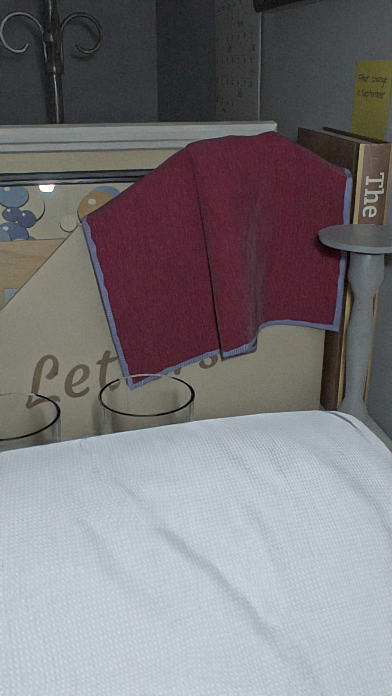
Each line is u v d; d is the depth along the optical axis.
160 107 1.992
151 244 0.515
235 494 0.199
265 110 0.939
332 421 0.245
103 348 0.544
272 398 0.595
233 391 0.584
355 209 0.517
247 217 0.511
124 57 1.985
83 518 0.185
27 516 0.182
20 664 0.157
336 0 0.674
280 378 0.590
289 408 0.603
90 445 0.216
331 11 0.688
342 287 0.547
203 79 1.346
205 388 0.577
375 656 0.180
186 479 0.202
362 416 0.491
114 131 0.588
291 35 0.813
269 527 0.194
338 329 0.561
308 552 0.192
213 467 0.206
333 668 0.175
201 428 0.226
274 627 0.177
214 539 0.190
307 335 0.580
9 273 0.561
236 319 0.510
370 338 0.472
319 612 0.183
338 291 0.550
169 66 1.771
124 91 2.018
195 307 0.547
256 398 0.592
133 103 2.035
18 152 0.585
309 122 0.771
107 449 0.213
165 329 0.546
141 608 0.170
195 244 0.528
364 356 0.476
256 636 0.175
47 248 0.560
